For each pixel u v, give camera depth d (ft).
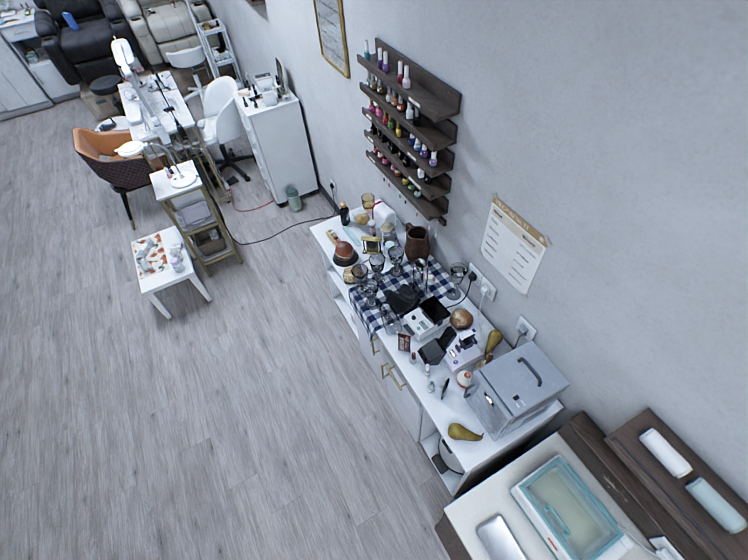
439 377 5.149
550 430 5.420
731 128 2.148
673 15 2.165
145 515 6.694
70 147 14.251
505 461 6.401
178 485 6.955
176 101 10.364
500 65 3.428
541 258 4.033
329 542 6.286
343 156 8.450
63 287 10.047
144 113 10.096
